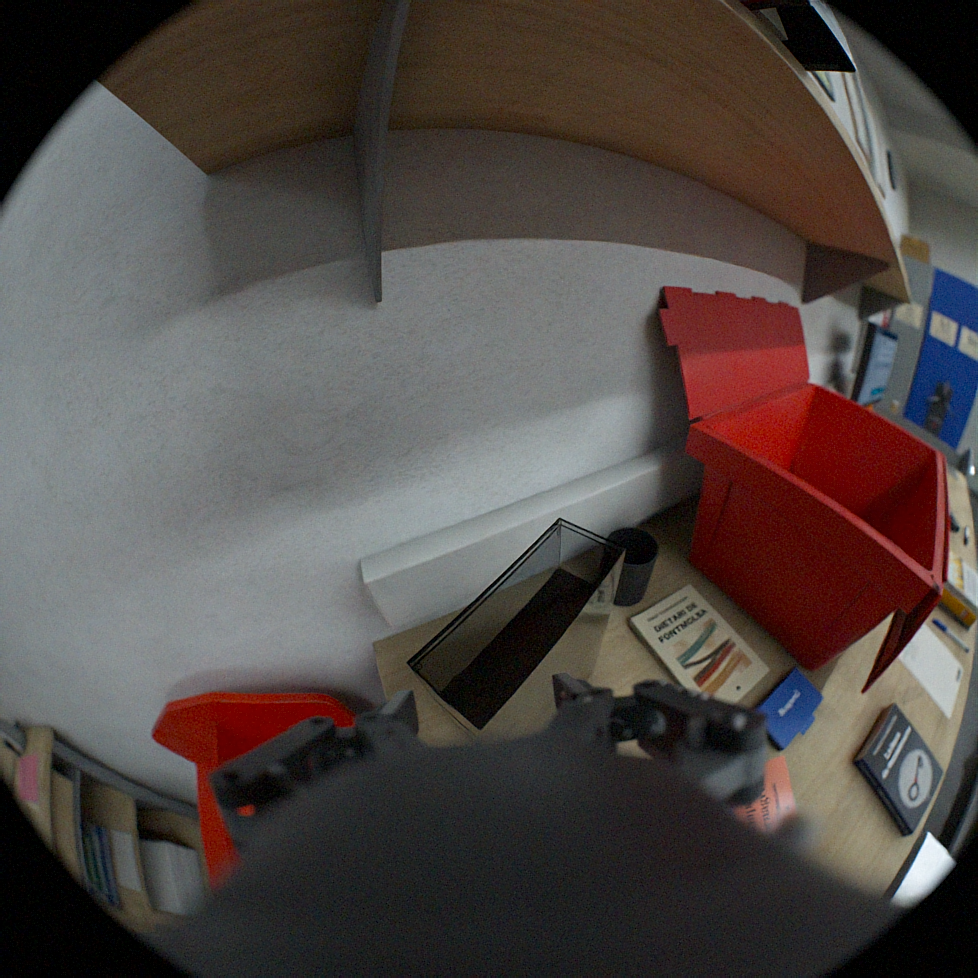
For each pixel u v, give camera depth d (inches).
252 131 3.77
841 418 20.70
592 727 2.78
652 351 16.67
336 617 16.25
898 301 24.14
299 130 4.78
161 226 4.71
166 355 7.06
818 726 10.22
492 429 14.86
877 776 5.78
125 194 3.02
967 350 28.35
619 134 7.72
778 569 14.02
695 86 3.58
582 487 18.18
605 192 10.78
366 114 4.00
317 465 11.97
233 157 4.50
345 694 20.20
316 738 3.01
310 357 9.90
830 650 11.28
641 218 12.08
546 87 4.88
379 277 8.24
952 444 42.47
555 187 10.01
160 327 6.49
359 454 12.61
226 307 7.55
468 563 16.02
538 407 15.35
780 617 14.47
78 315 4.03
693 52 2.23
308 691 18.36
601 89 4.75
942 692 6.76
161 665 11.72
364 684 20.47
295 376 9.96
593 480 18.63
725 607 17.85
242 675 15.06
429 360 11.99
